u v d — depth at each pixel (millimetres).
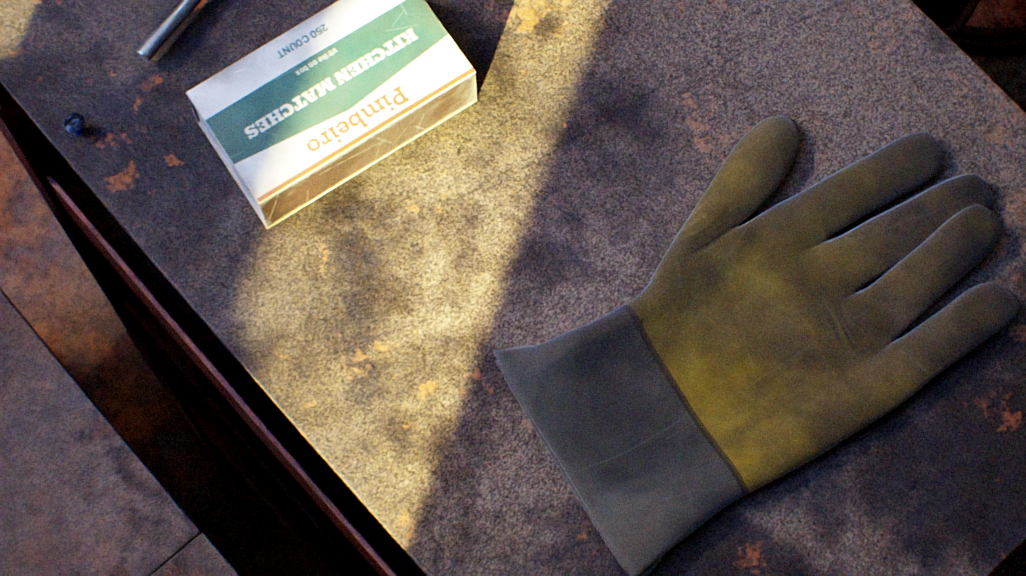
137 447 1937
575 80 989
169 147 979
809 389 934
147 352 1576
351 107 946
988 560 918
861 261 950
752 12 1000
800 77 990
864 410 924
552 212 969
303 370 945
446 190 972
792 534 922
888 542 921
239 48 994
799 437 920
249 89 949
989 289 945
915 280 944
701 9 1001
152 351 1581
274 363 946
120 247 1259
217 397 1540
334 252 963
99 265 1444
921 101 986
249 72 952
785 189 972
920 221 953
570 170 975
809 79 990
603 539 922
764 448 919
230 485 1926
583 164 976
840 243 954
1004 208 970
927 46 995
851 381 931
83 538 1062
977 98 987
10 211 2010
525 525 924
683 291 946
